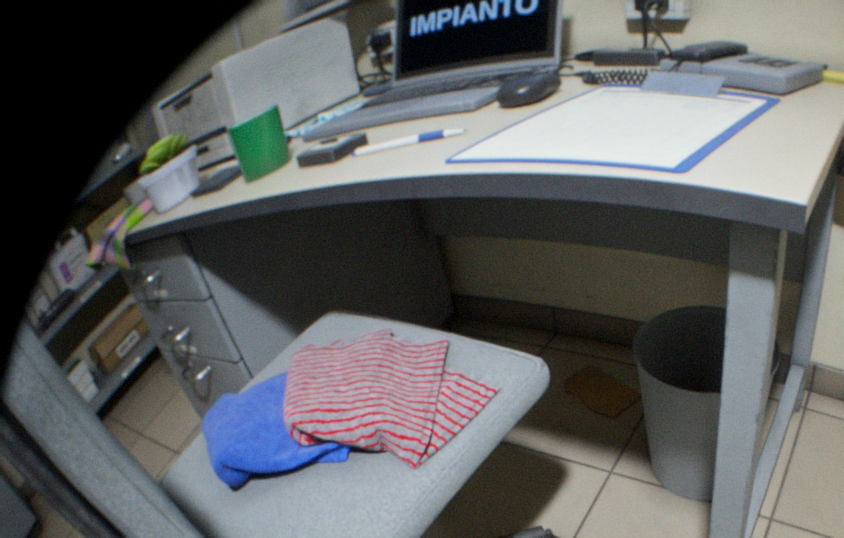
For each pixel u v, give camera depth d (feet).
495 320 4.977
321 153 1.626
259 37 2.838
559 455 4.011
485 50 2.196
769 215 1.168
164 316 2.792
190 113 2.099
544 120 1.577
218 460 1.748
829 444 3.980
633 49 2.253
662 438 3.388
